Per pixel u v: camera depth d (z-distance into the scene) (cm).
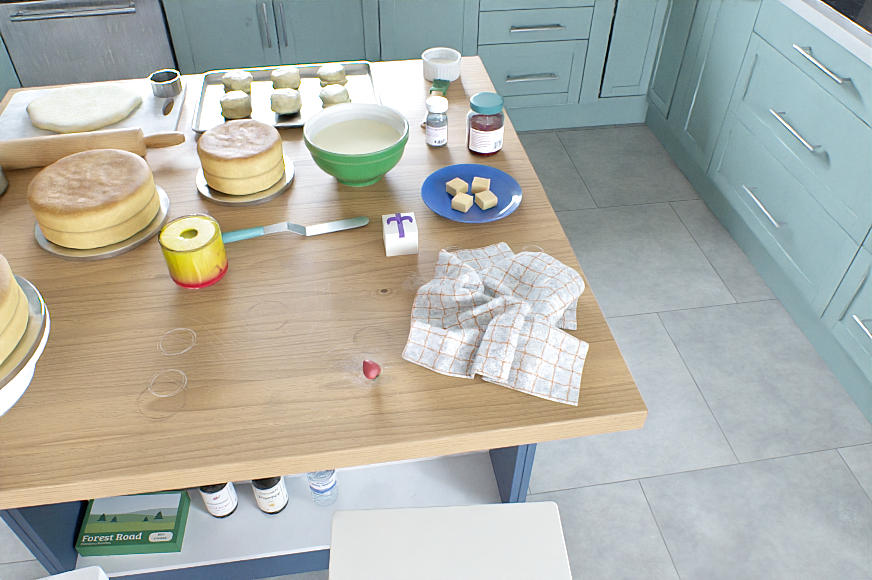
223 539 153.1
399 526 88.5
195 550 151.1
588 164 297.3
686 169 289.7
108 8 245.7
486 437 86.8
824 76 194.5
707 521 175.1
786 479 184.1
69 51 253.8
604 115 318.2
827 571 165.1
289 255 110.9
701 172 277.8
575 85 299.5
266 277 107.0
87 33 250.5
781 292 233.4
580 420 87.7
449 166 126.7
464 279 99.4
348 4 261.3
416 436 85.6
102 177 112.1
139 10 248.0
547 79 290.6
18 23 243.9
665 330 224.8
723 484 183.0
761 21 220.4
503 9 271.3
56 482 80.2
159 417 87.4
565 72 295.3
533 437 88.5
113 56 257.8
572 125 319.2
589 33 284.6
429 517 89.5
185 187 124.8
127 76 264.0
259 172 118.9
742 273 245.8
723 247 256.6
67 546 145.0
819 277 207.2
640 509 177.6
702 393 205.7
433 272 108.2
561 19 277.8
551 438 89.4
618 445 192.1
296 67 157.4
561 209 273.1
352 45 272.6
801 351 218.3
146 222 113.3
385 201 121.9
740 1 231.7
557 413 88.4
